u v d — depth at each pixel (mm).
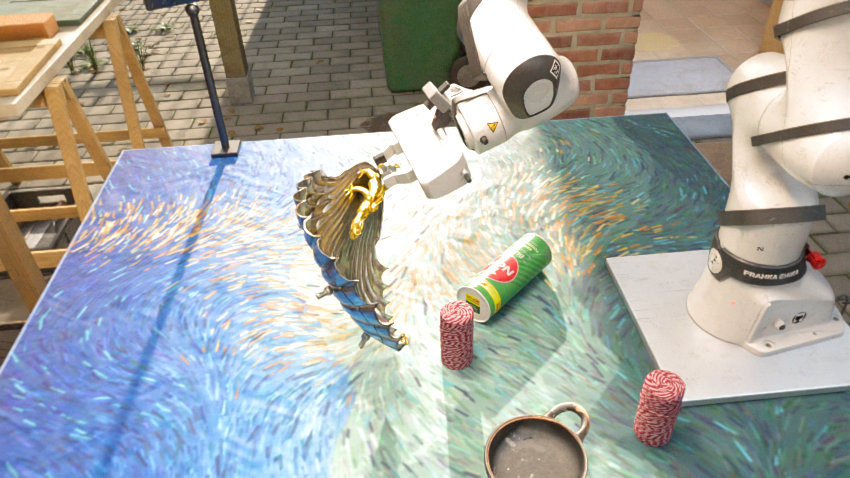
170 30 4282
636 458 842
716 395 899
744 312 944
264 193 1364
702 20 4148
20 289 1721
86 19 2134
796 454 840
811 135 739
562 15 2560
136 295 1121
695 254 1142
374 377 962
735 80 884
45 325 1069
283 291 1118
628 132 1527
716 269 952
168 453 868
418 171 933
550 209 1289
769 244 880
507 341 1011
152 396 945
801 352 957
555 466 820
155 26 4296
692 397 898
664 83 3412
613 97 2794
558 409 855
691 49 3779
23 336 1050
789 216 854
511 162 1435
